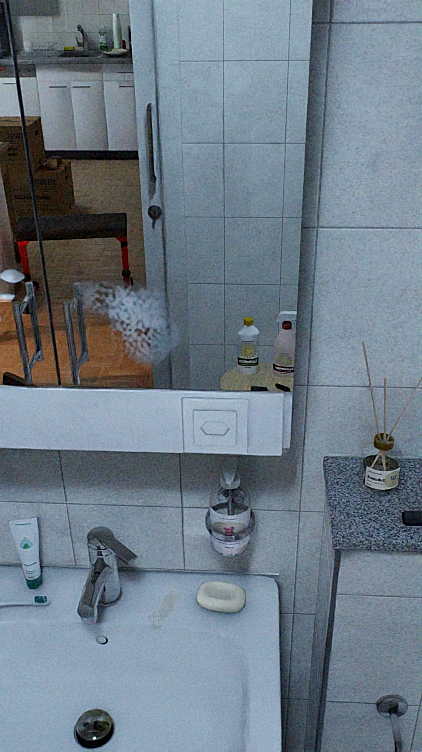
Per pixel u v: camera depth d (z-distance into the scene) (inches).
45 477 49.15
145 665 49.86
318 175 37.72
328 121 36.34
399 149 36.80
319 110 36.10
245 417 37.46
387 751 50.31
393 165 37.22
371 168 37.37
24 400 38.16
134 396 37.58
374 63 34.86
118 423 38.51
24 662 50.31
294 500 48.74
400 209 38.34
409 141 36.57
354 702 47.88
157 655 49.56
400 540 40.06
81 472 48.73
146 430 38.62
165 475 48.39
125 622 48.88
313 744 53.08
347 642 45.02
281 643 55.95
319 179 37.83
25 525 49.16
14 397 38.11
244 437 38.10
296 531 50.12
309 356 43.14
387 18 33.85
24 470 48.96
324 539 48.04
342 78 35.29
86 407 38.13
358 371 43.43
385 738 49.59
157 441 38.94
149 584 51.65
